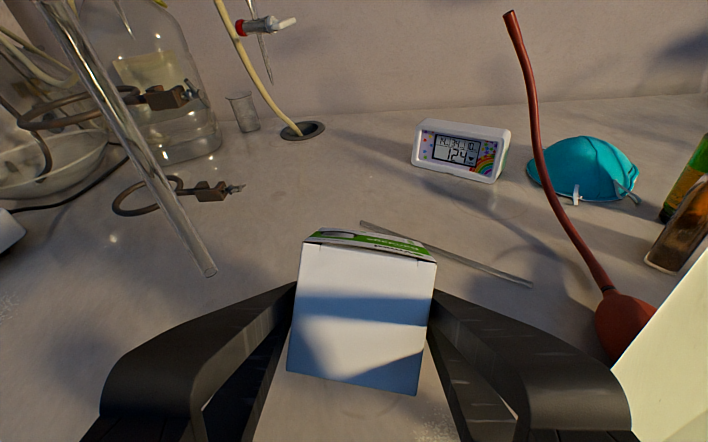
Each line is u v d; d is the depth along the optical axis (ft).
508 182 1.444
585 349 0.828
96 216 1.683
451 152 1.544
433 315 0.375
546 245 1.122
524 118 1.934
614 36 1.877
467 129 1.454
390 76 2.250
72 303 1.202
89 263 1.379
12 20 2.377
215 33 2.287
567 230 1.071
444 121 1.555
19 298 1.262
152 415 0.209
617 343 0.733
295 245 1.296
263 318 0.329
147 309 1.131
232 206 1.587
